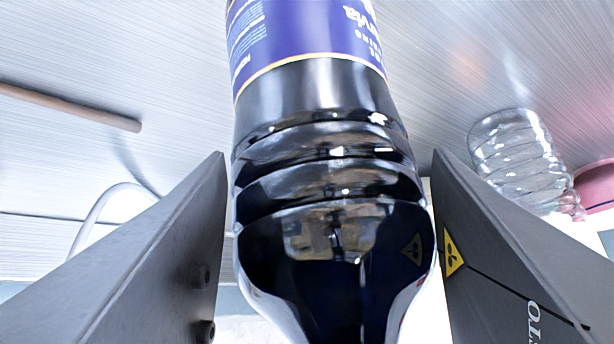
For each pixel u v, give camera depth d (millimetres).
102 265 63
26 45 167
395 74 218
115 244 68
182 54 185
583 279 55
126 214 365
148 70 192
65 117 218
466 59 213
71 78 190
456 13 181
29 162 258
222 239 105
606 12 191
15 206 319
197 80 203
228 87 211
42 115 214
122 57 181
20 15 153
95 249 67
